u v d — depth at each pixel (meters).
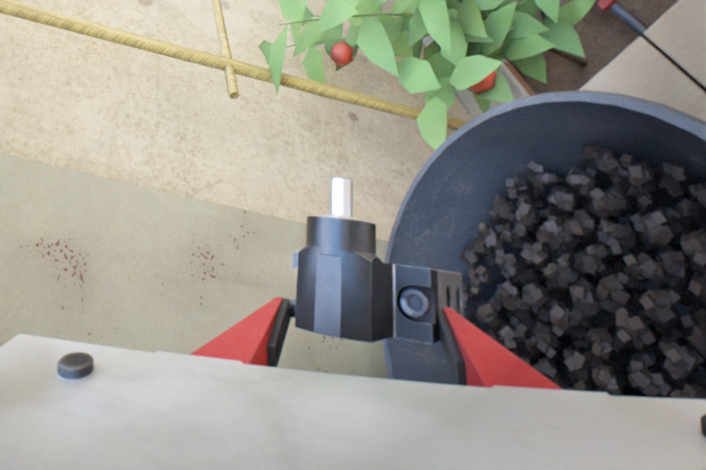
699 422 0.060
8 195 0.425
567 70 0.861
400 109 0.669
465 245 0.435
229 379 0.080
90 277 0.400
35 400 0.076
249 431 0.067
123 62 0.673
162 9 0.808
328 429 0.066
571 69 0.855
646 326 0.297
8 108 0.540
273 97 0.749
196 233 0.472
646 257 0.307
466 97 0.978
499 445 0.060
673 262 0.302
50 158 0.513
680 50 0.384
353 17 0.751
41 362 0.087
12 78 0.574
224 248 0.471
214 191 0.567
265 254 0.485
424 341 0.128
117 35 0.581
